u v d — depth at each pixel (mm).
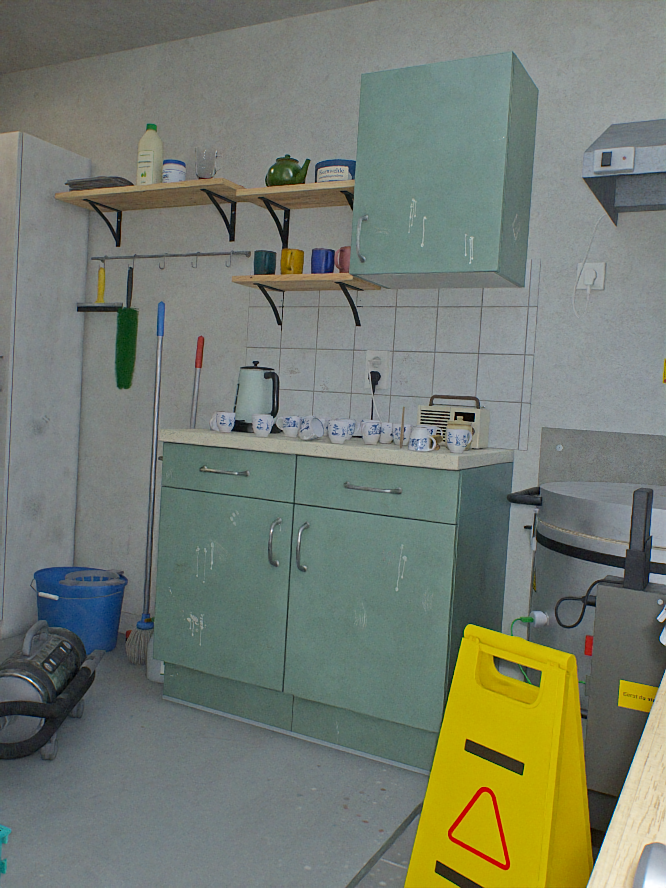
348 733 2325
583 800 1366
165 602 2553
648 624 1492
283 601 2346
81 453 3438
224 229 3075
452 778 1434
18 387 3121
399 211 2408
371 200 2451
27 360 3150
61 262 3264
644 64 2364
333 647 2270
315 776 2162
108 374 3360
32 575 3253
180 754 2244
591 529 1670
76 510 3455
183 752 2258
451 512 2101
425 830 1453
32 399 3186
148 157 3039
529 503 1868
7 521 3122
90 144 3392
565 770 1397
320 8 2843
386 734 2268
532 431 2532
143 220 3262
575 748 1373
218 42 3077
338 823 1929
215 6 2875
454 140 2325
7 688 2065
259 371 2657
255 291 3006
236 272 3051
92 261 3395
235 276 2787
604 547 1645
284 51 2940
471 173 2302
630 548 1513
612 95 2407
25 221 3092
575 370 2467
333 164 2616
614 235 2409
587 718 1546
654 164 1852
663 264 2346
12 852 1729
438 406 2505
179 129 3170
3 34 3215
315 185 2634
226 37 3060
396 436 2405
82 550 3442
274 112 2964
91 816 1893
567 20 2466
